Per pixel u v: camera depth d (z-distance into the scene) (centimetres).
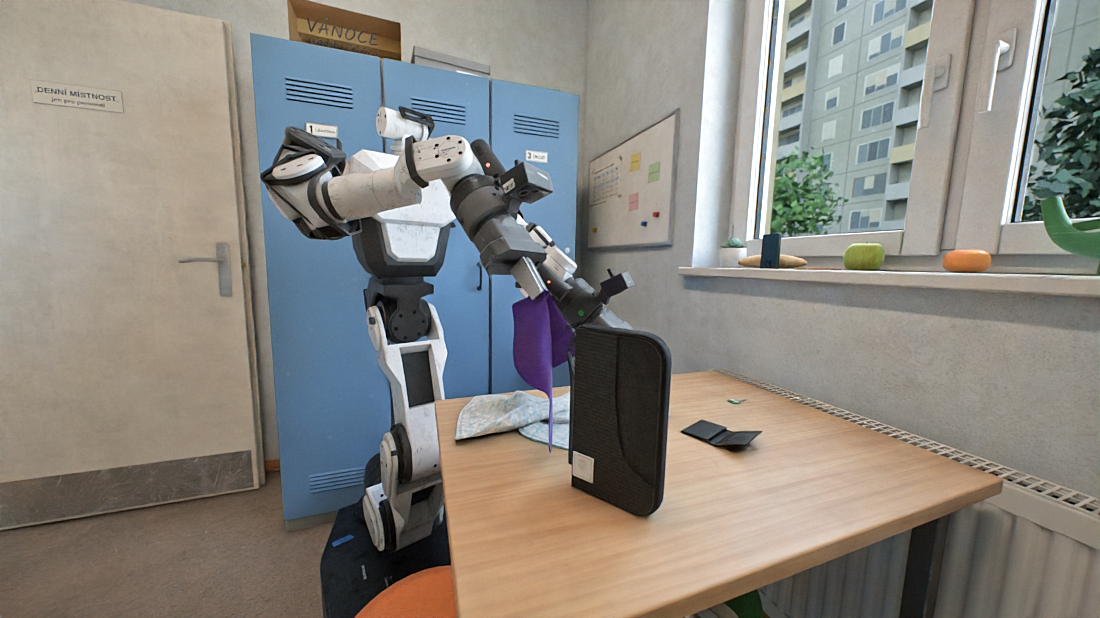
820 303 88.2
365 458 138.9
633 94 161.8
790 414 73.3
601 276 193.7
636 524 41.6
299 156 59.0
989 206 70.6
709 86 123.1
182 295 142.6
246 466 156.5
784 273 92.7
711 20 120.4
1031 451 58.1
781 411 74.8
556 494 46.8
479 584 33.5
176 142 136.8
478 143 58.1
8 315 127.0
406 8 172.4
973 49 73.7
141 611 104.0
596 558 36.7
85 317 133.8
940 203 77.3
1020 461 59.2
